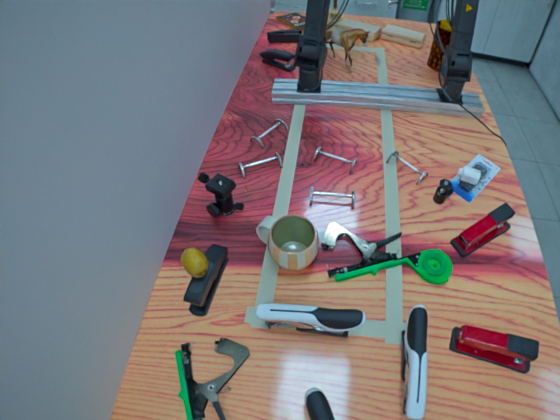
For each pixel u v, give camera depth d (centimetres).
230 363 57.6
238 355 57.1
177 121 70.4
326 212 77.0
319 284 66.5
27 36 29.4
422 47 125.1
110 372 51.7
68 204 40.4
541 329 58.0
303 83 96.9
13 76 28.8
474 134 92.8
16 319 32.1
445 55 88.8
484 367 54.9
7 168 30.0
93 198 45.6
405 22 140.2
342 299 64.5
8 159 30.0
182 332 61.1
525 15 220.3
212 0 78.7
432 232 73.0
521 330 58.4
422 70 114.0
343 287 66.0
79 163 41.7
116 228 52.2
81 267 43.9
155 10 54.2
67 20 34.7
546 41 224.0
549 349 55.4
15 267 32.0
